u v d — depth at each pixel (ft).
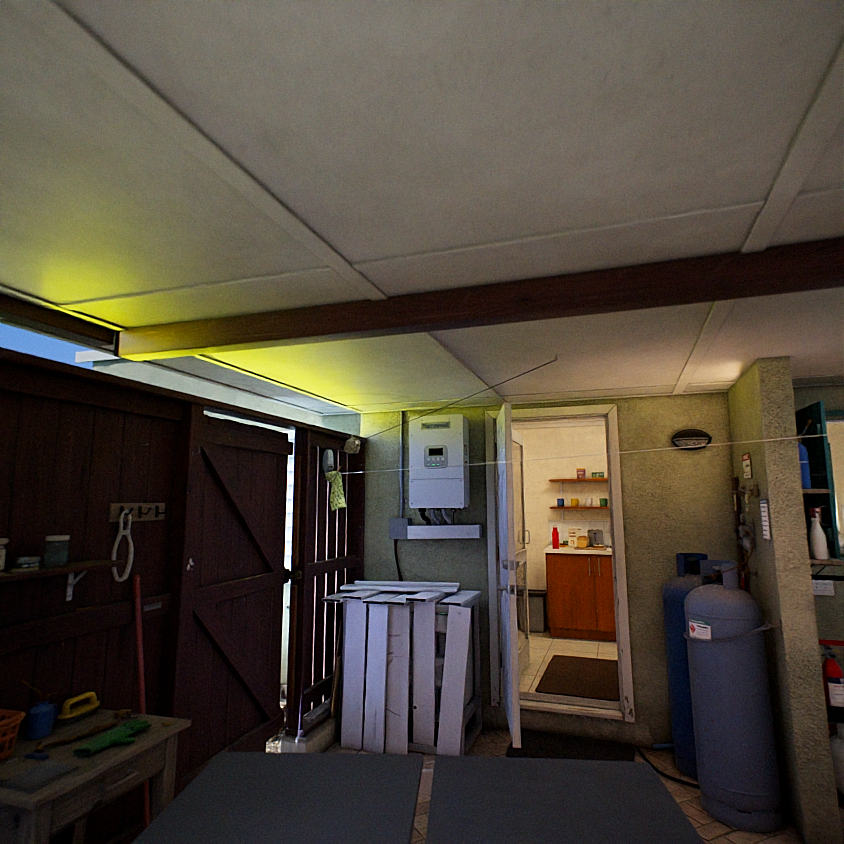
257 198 4.697
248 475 11.299
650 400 13.495
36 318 7.221
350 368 10.730
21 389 6.898
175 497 9.206
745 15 3.050
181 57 3.294
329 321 7.212
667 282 5.986
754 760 9.624
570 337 8.791
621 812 5.282
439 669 12.541
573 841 4.837
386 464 15.403
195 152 4.097
